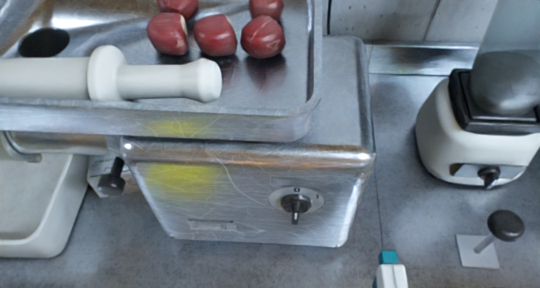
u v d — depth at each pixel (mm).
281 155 454
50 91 376
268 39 429
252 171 469
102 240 694
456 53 850
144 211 724
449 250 681
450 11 794
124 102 358
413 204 728
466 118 645
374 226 704
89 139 555
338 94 496
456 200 732
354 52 538
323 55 535
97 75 359
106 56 371
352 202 520
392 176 760
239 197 524
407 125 827
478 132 652
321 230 595
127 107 355
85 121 383
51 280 658
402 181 754
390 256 406
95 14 503
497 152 661
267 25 435
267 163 458
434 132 709
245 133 383
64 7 510
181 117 369
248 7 510
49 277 661
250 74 446
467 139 660
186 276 659
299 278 655
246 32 433
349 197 507
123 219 715
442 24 820
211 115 354
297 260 672
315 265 667
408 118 837
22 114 380
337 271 661
